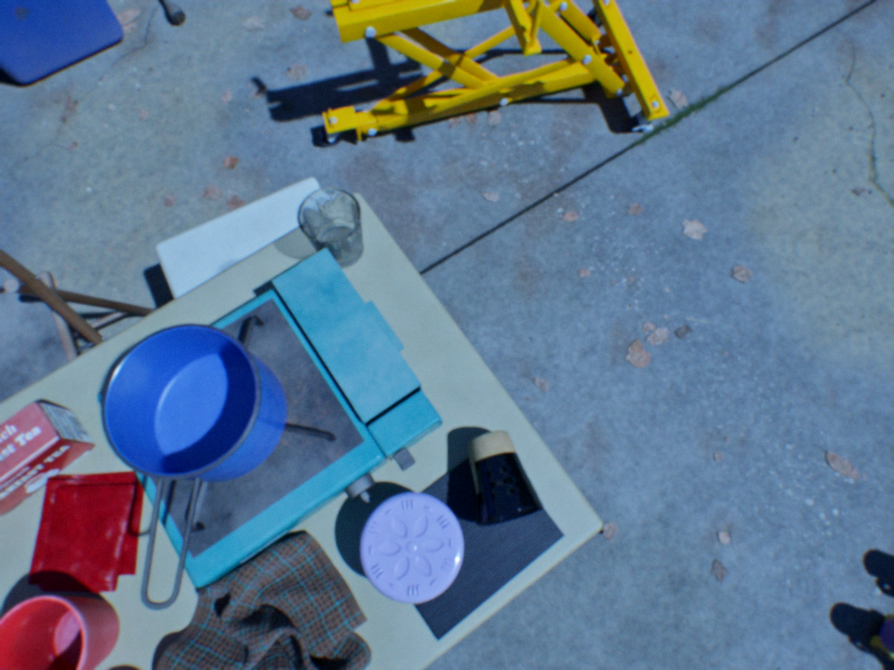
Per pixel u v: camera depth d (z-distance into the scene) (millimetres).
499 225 1651
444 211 1665
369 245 837
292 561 696
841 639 1323
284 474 662
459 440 750
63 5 1636
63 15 1660
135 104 1779
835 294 1587
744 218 1660
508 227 1649
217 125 1756
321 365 705
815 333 1552
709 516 1406
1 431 676
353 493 673
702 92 1796
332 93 1793
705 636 1325
